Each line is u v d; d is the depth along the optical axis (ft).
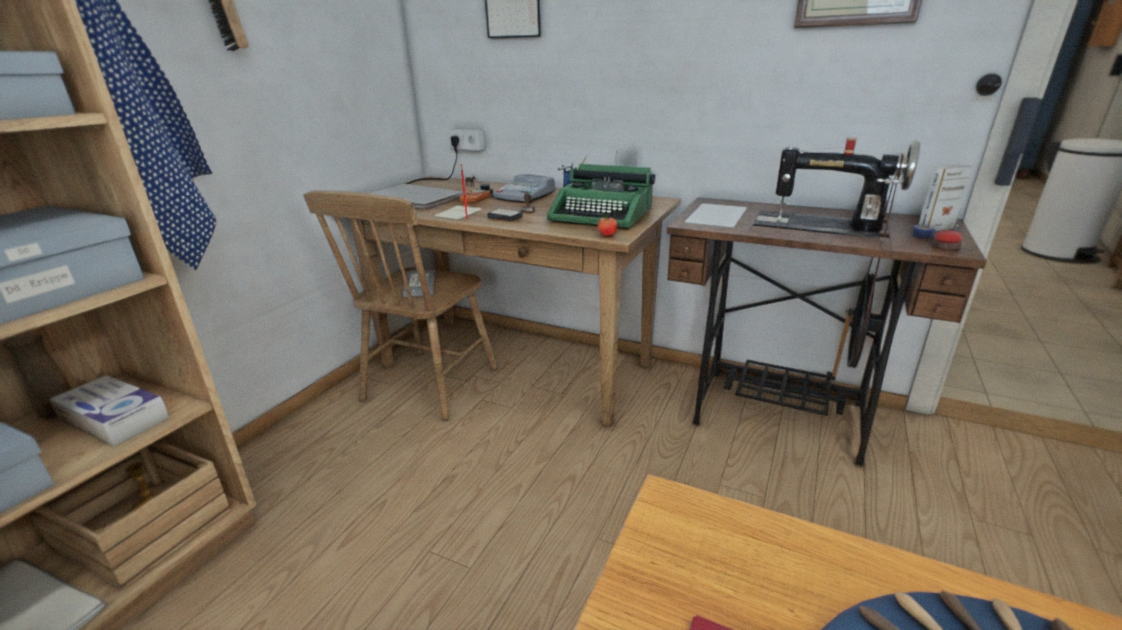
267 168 6.375
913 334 6.675
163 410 4.577
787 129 6.362
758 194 6.780
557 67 7.214
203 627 4.567
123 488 5.352
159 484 5.575
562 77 7.239
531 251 6.183
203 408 4.765
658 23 6.494
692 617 2.075
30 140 4.323
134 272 4.199
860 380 7.170
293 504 5.762
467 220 6.392
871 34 5.697
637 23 6.591
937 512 5.522
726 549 2.349
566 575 4.919
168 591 4.874
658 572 2.252
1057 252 11.630
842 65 5.902
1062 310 9.542
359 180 7.631
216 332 6.162
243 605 4.734
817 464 6.162
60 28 3.623
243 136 6.062
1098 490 5.778
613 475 6.050
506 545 5.226
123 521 4.430
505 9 7.162
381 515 5.596
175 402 4.838
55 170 4.350
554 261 6.105
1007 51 5.323
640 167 6.576
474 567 5.013
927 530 5.322
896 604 2.006
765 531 2.433
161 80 5.117
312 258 7.144
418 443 6.607
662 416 7.000
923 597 2.034
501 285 9.075
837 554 2.321
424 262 9.190
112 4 4.695
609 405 6.678
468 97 7.945
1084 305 9.703
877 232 5.545
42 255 3.692
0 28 3.894
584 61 7.035
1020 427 6.690
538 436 6.682
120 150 3.898
